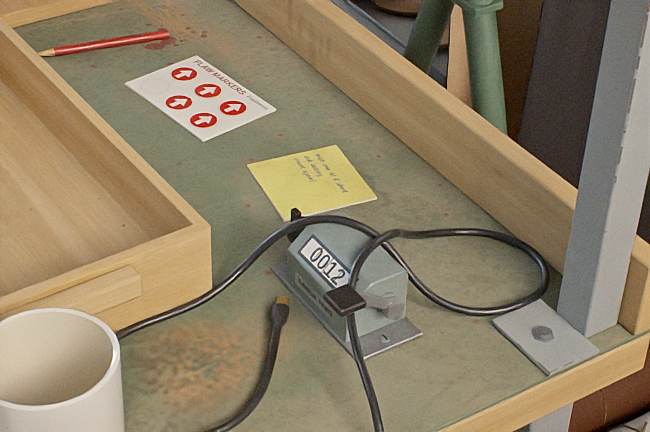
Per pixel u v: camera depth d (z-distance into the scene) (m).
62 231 0.973
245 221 0.998
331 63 1.144
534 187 0.952
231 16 1.244
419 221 1.004
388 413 0.845
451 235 0.986
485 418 0.858
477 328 0.911
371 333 0.899
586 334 0.901
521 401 0.871
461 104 1.022
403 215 1.009
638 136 0.813
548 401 0.890
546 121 1.136
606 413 1.723
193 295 0.918
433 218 1.007
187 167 1.050
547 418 0.962
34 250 0.955
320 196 1.022
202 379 0.864
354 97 1.128
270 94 1.139
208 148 1.072
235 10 1.253
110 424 0.745
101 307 0.851
